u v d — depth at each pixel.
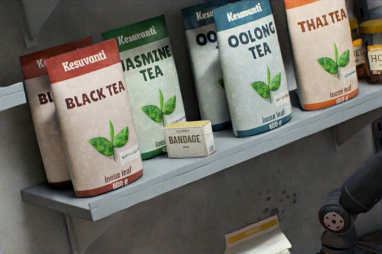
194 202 2.385
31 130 2.150
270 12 2.220
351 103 2.250
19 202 2.148
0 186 2.122
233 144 2.152
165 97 2.173
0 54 2.099
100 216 1.934
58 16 2.163
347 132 2.552
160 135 2.169
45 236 2.186
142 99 2.144
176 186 2.021
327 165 2.595
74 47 2.088
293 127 2.168
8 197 2.134
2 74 2.105
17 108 2.129
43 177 2.173
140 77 2.145
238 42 2.151
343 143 2.618
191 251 2.392
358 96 2.325
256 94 2.167
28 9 2.088
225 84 2.168
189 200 2.377
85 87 1.973
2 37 2.099
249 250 2.301
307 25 2.247
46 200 2.052
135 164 2.035
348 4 2.591
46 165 2.076
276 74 2.202
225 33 2.142
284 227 2.536
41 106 2.046
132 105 2.139
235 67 2.150
